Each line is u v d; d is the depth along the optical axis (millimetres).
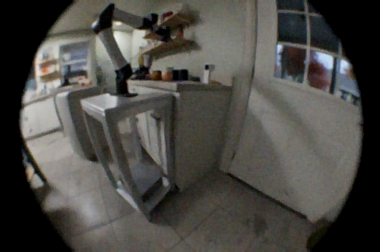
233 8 613
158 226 601
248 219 655
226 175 1124
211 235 564
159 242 492
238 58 774
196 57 1080
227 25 722
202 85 628
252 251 412
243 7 554
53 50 1024
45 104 1102
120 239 441
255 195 866
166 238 527
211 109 781
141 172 778
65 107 740
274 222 579
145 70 1438
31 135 895
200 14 852
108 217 559
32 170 371
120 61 396
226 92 851
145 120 1012
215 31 824
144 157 1292
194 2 831
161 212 710
